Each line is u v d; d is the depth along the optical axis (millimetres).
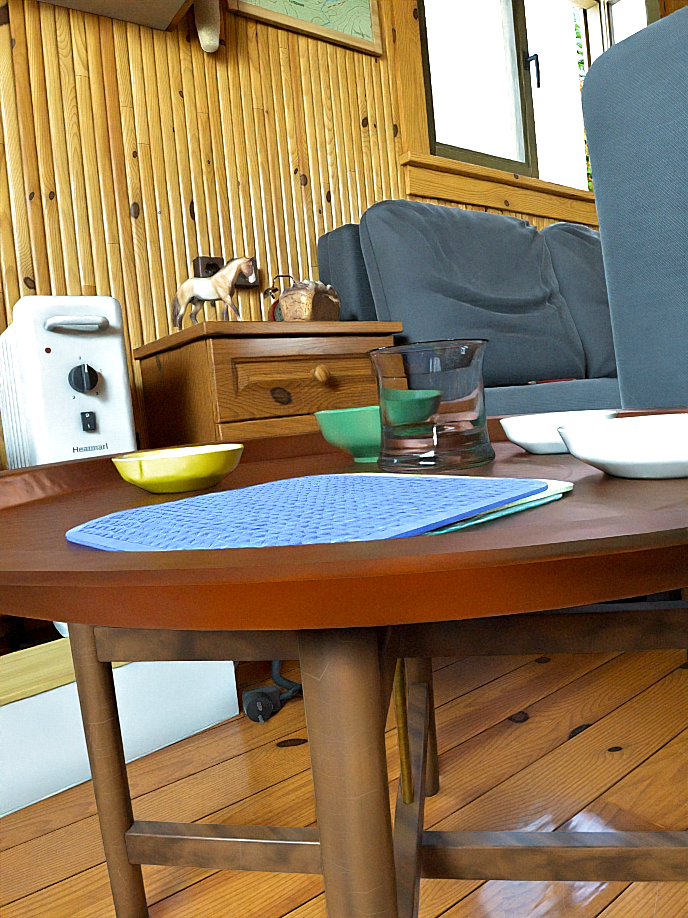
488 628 419
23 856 604
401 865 386
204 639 454
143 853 483
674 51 654
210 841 472
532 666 940
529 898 503
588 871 425
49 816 668
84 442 965
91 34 1362
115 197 1412
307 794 676
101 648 469
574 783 649
